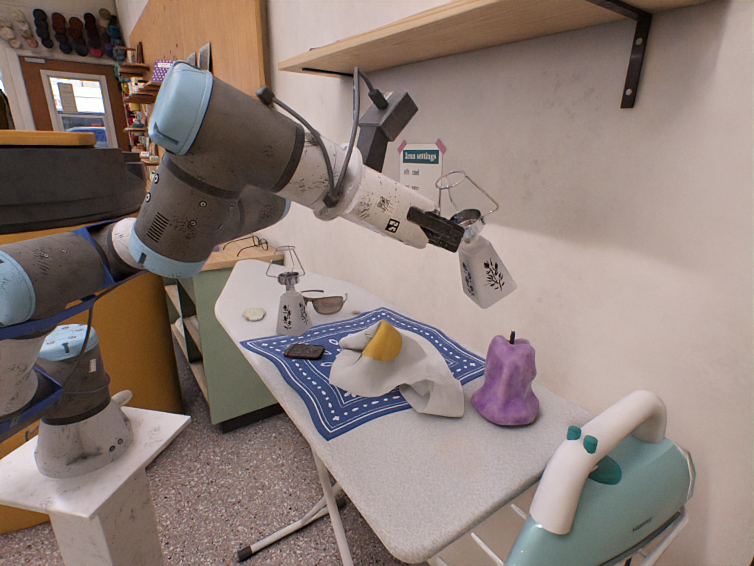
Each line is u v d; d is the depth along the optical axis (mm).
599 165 606
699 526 578
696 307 536
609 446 389
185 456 1699
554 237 686
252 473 1624
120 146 5269
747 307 493
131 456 659
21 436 1282
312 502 1503
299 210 1521
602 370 657
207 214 323
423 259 978
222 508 1467
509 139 726
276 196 442
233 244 1846
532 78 670
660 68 524
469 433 567
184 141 285
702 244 519
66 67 4765
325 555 1312
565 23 570
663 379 584
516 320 781
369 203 358
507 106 718
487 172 778
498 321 819
